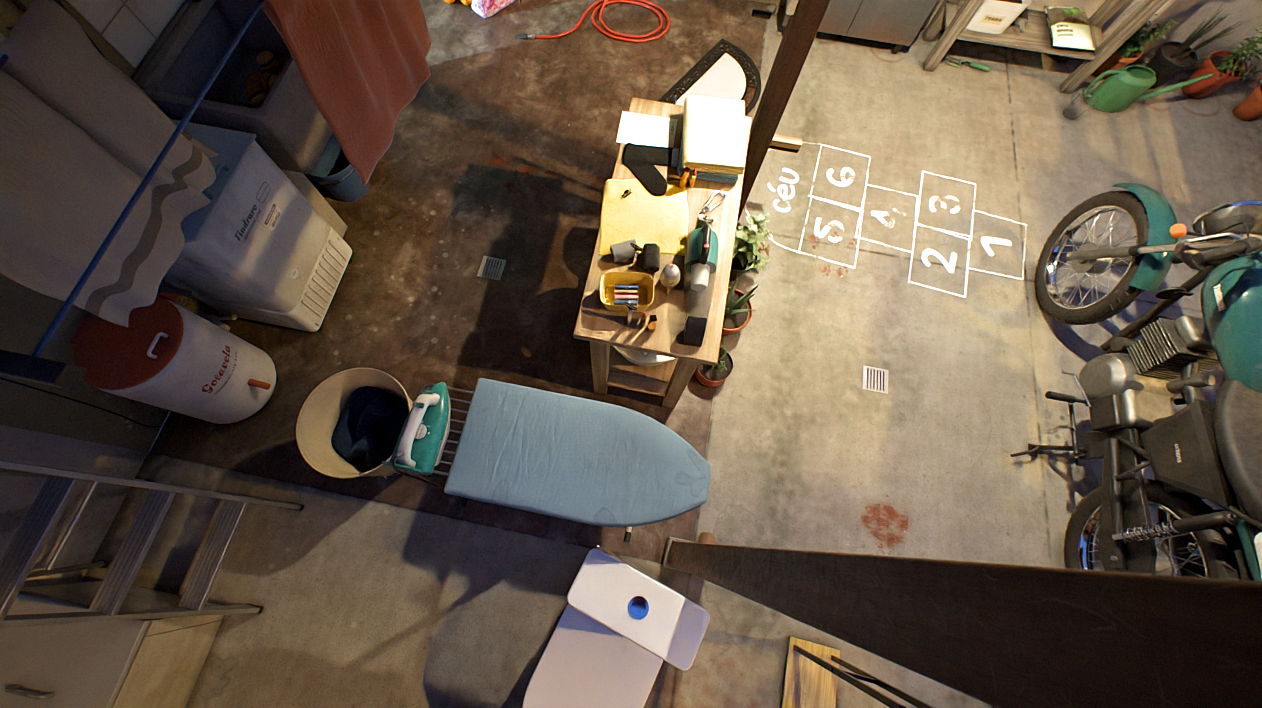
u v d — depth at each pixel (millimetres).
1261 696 205
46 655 1660
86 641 1676
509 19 3224
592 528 2185
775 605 771
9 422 1733
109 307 873
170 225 924
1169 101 3086
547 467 1429
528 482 1414
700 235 1624
